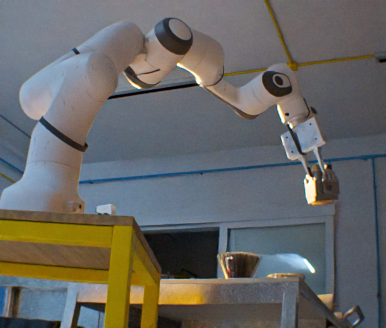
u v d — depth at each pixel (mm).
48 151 1053
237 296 1235
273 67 1673
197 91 4651
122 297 802
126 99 4852
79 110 1089
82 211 1065
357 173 5089
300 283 1205
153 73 1396
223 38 3925
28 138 5748
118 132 5485
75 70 1084
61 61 1203
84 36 3993
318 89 4478
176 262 8936
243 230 5302
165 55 1350
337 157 5225
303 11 3565
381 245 4749
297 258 4999
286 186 5310
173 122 5212
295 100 1643
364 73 4193
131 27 1323
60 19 3806
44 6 3670
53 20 3820
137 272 1032
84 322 1757
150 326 1121
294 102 1642
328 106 4726
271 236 5175
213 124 5198
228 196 5498
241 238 5278
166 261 9007
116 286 809
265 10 3591
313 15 3594
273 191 5341
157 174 5819
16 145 5941
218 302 1246
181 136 5483
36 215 860
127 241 835
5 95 4891
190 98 4769
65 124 1077
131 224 845
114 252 829
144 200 5835
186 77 4448
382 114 4776
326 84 4395
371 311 4560
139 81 1423
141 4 3618
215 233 8653
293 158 1681
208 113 5002
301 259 4982
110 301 801
